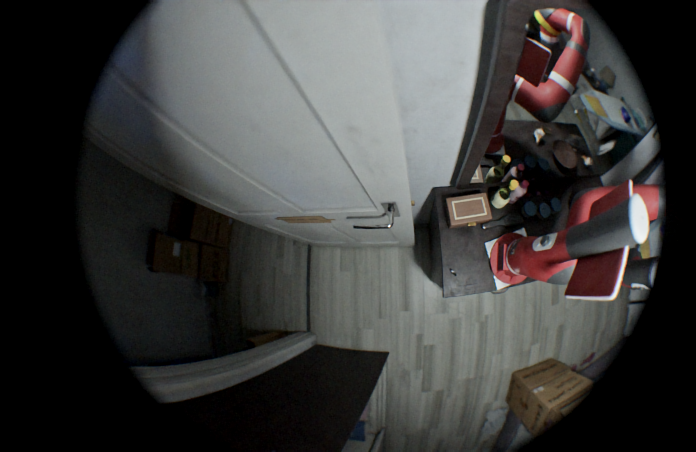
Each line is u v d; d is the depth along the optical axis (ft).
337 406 1.765
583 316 2.730
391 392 3.601
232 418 0.868
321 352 3.973
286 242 5.907
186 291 4.804
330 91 0.693
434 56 0.981
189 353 3.685
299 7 0.357
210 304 5.717
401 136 0.955
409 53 0.979
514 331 3.485
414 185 2.793
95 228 1.539
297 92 0.737
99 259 1.490
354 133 0.944
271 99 0.759
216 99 0.695
